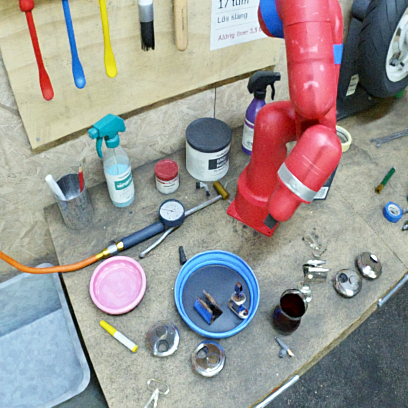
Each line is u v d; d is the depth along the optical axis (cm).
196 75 85.3
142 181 91.9
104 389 58.6
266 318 68.8
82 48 64.7
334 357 148.2
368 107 118.5
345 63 109.6
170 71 80.3
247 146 97.3
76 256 76.5
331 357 148.3
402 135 109.1
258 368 62.2
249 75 97.5
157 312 69.0
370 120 114.1
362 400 134.7
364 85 93.5
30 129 68.8
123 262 73.8
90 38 64.3
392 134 109.8
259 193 78.0
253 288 71.7
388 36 76.8
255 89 85.6
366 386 138.7
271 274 75.3
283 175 55.8
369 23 78.2
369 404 133.3
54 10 56.6
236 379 60.9
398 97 125.4
